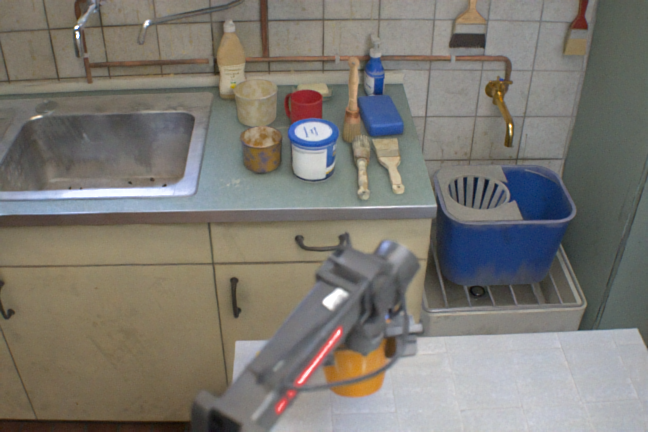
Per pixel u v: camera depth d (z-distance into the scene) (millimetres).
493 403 1304
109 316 1818
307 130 1646
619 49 1807
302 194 1637
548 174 2118
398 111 1939
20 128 1884
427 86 2090
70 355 1904
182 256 1704
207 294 1779
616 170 1860
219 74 2048
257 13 1940
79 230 1648
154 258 1705
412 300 1812
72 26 1939
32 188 1945
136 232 1657
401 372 1367
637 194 1751
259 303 1802
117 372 1948
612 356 1388
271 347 769
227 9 1821
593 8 1949
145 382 1975
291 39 1990
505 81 2012
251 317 1831
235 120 1902
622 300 1945
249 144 1738
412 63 2044
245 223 1650
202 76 2043
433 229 2348
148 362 1925
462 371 1367
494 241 1964
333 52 2017
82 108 1961
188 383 1981
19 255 1689
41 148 1979
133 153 2008
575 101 2129
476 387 1335
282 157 1759
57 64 2007
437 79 2076
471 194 2109
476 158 2245
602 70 1924
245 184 1669
